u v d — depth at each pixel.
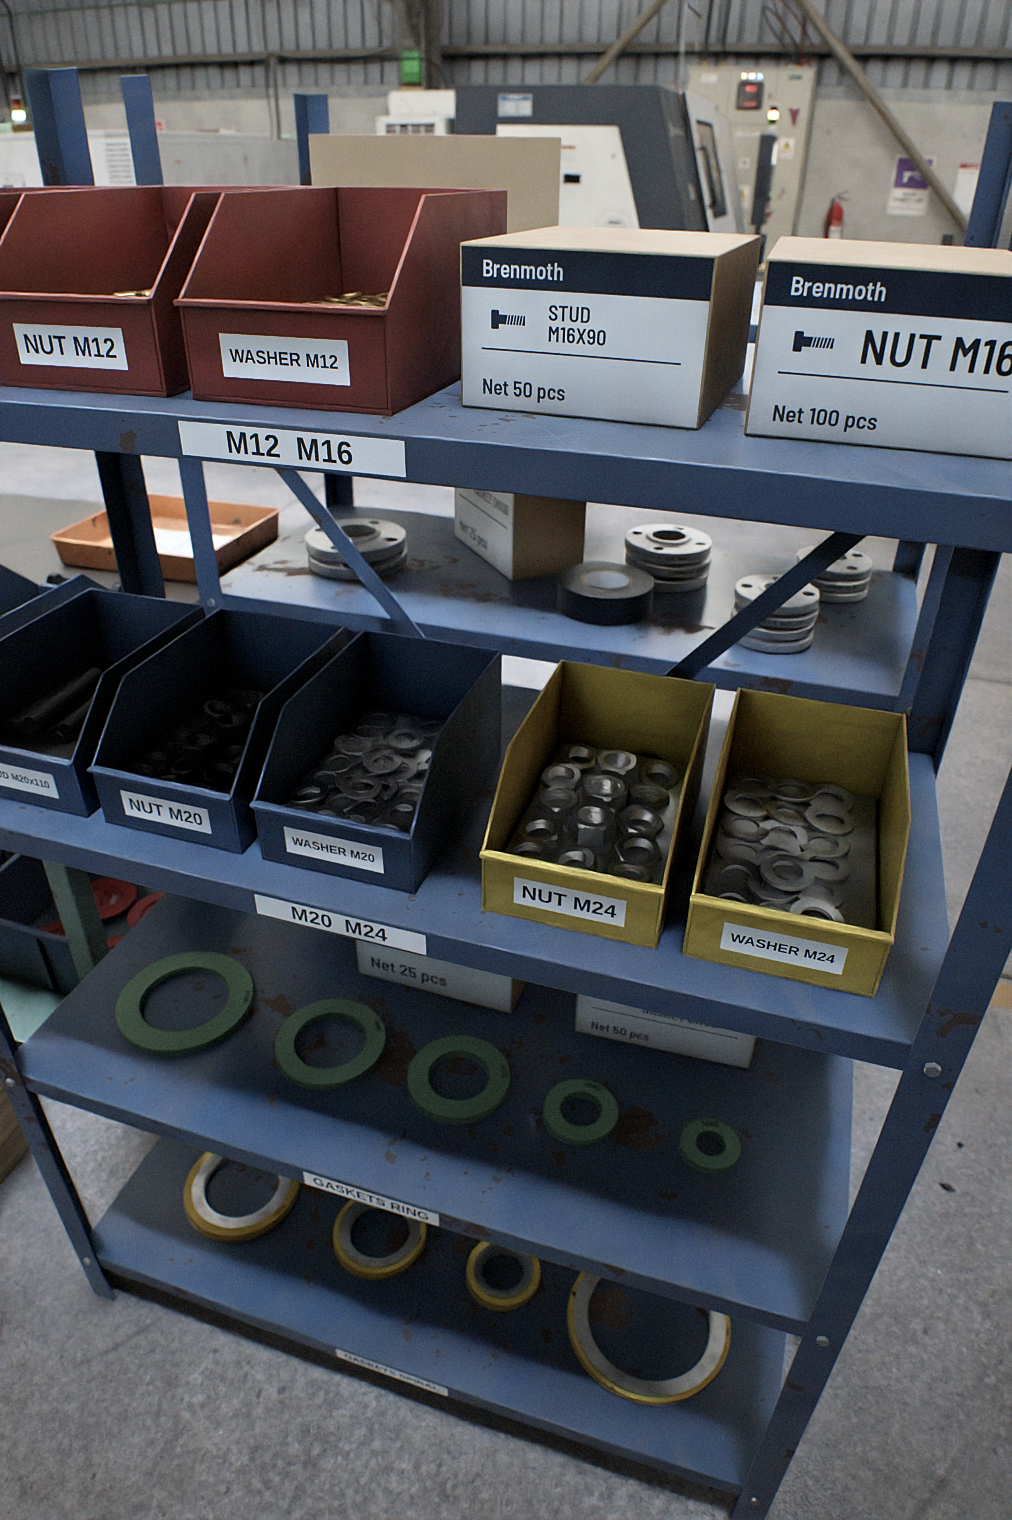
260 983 1.281
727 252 0.570
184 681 0.989
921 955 0.773
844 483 0.513
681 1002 0.744
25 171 6.772
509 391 0.622
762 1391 1.218
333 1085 1.135
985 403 0.540
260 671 1.057
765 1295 0.933
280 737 0.855
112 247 0.775
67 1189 1.266
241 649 1.049
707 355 0.571
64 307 0.646
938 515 0.506
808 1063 1.179
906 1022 0.713
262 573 1.445
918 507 0.508
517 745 0.820
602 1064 1.175
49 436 0.657
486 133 5.594
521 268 0.580
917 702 1.011
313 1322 1.288
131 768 0.905
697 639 1.269
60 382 0.677
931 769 1.010
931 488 0.502
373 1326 1.286
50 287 0.722
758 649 1.239
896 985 0.745
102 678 0.900
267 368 0.623
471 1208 1.010
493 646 1.285
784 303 0.543
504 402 0.627
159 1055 1.173
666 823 0.859
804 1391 0.968
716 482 0.534
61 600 1.241
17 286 0.692
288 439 0.602
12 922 1.711
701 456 0.544
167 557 1.548
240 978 1.271
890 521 0.516
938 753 1.009
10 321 0.664
